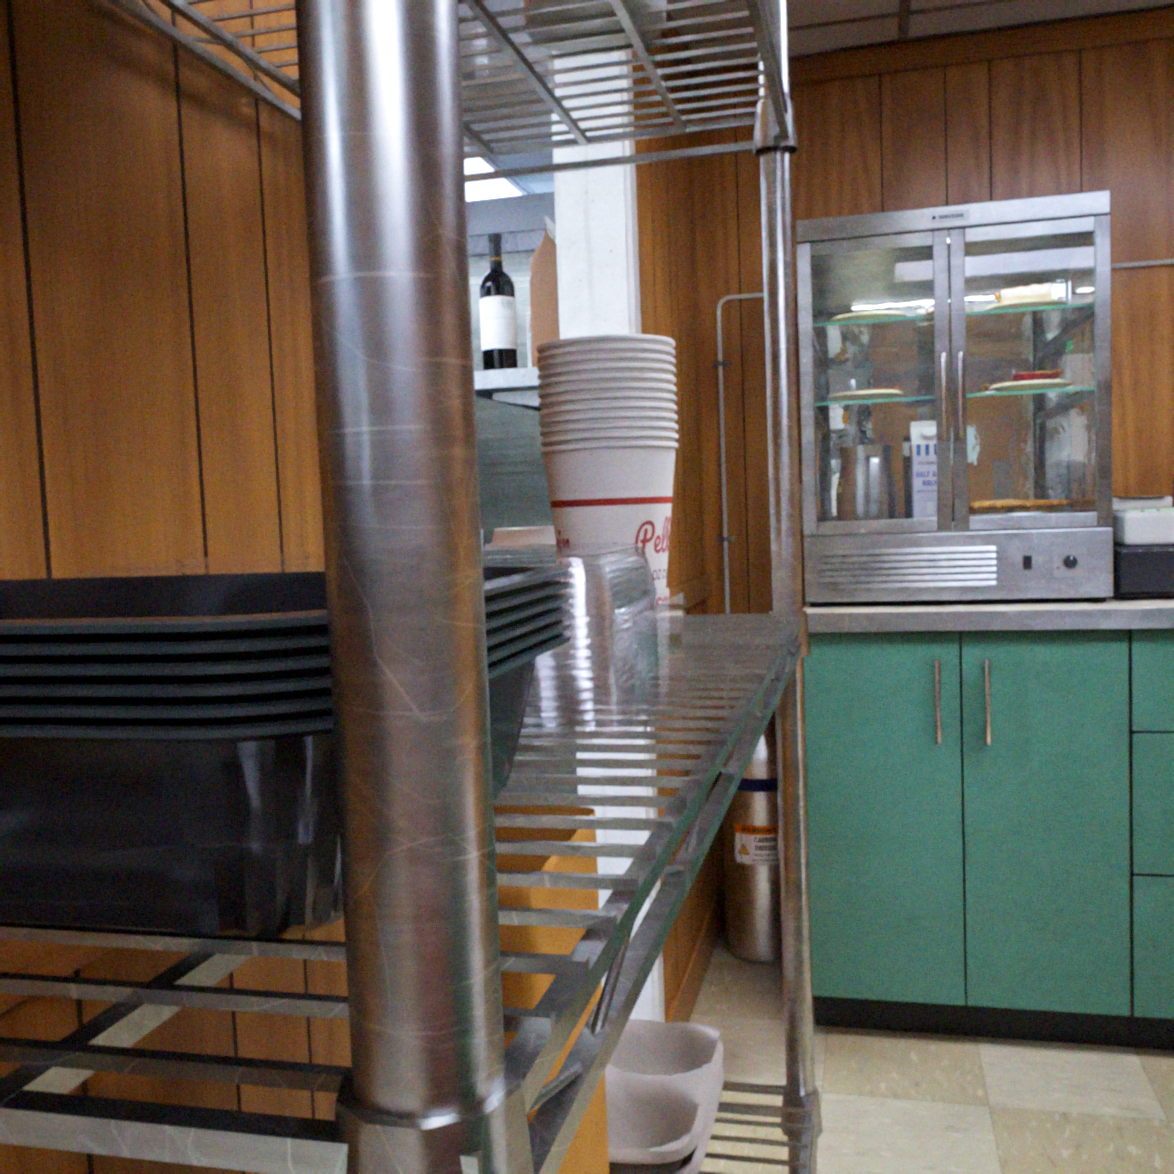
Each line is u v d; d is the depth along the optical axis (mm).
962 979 2356
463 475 178
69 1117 194
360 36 168
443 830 177
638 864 319
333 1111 932
